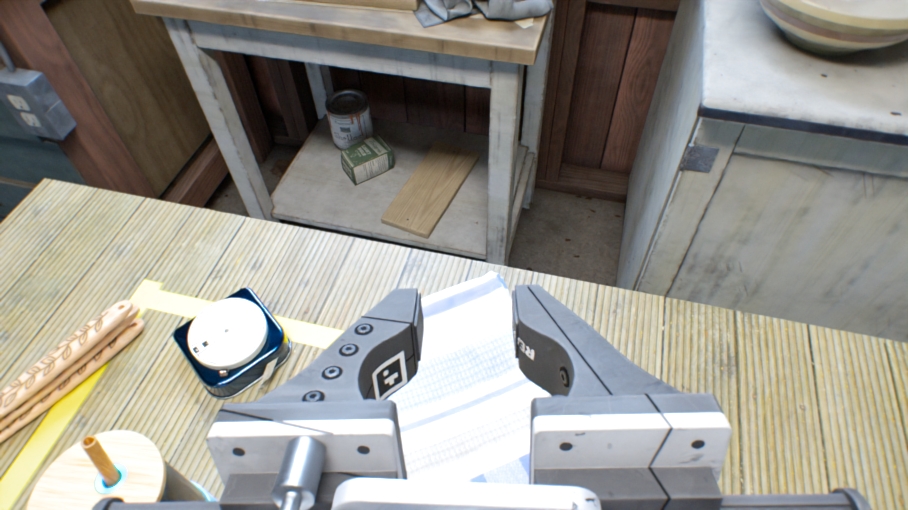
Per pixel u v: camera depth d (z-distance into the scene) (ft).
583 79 5.100
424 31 2.885
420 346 0.639
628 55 4.817
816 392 1.790
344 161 4.771
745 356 1.872
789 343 1.896
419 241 4.441
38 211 2.368
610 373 0.514
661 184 3.226
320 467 0.423
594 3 4.563
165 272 2.154
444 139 5.160
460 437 1.691
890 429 1.712
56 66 3.614
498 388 1.784
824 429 1.718
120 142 4.228
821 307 3.203
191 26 3.342
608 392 0.492
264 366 1.851
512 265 5.248
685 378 1.831
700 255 3.149
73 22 3.875
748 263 3.098
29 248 2.247
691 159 2.654
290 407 0.455
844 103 2.217
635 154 5.563
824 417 1.740
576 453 0.435
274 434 0.433
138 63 4.487
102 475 1.107
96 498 1.117
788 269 3.053
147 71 4.592
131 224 2.309
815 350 1.878
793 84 2.299
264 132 6.085
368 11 3.018
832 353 1.870
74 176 4.267
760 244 2.973
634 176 4.893
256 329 1.843
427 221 4.482
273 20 3.035
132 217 2.332
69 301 2.086
